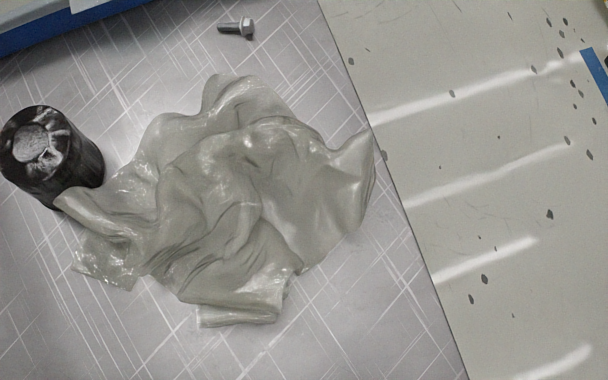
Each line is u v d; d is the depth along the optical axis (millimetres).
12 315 436
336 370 427
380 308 440
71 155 403
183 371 426
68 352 429
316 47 503
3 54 495
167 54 502
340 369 427
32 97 491
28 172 390
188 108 487
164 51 502
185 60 500
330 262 450
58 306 439
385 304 441
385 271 448
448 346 432
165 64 499
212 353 430
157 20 512
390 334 435
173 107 487
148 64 499
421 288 445
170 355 430
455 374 426
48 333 433
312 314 439
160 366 427
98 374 425
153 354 430
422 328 436
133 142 478
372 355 430
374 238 456
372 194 466
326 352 431
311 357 430
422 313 439
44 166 391
